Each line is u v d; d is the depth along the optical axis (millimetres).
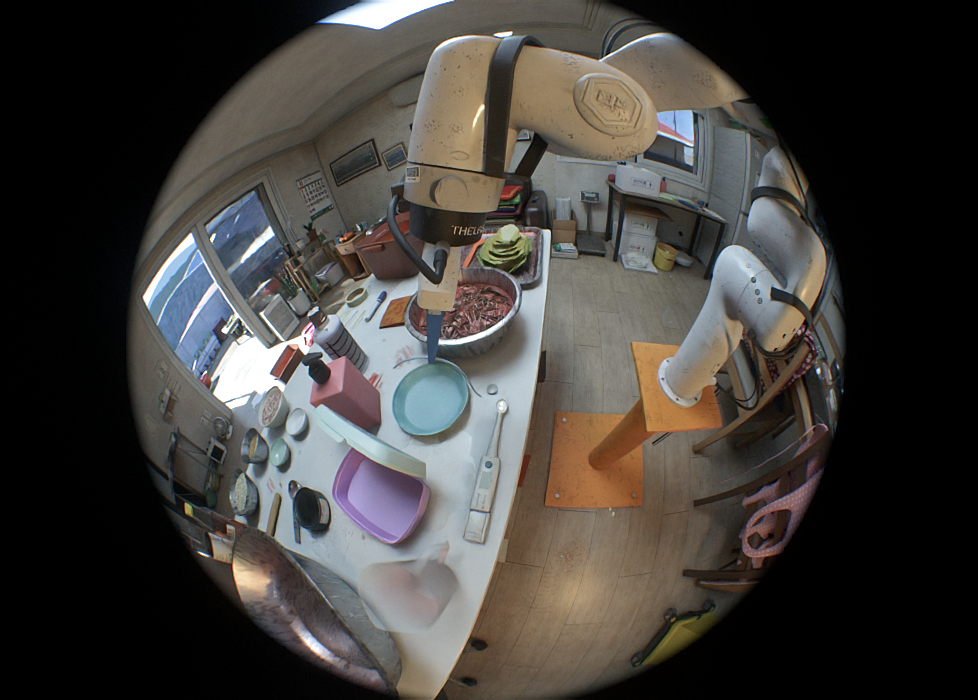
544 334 1442
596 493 770
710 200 1234
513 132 98
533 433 1037
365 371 476
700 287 1507
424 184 114
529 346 450
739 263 144
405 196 129
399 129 1695
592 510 732
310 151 1739
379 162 2051
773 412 322
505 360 437
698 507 535
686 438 798
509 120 84
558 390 1166
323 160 1990
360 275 2480
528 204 1654
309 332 1657
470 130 87
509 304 457
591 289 1674
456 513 266
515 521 771
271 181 1394
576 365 1247
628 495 719
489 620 434
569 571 562
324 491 292
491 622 424
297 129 1010
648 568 442
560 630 335
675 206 1241
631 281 1680
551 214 2116
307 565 129
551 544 670
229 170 604
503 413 365
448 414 373
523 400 375
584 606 409
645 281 1658
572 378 1197
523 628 380
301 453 347
